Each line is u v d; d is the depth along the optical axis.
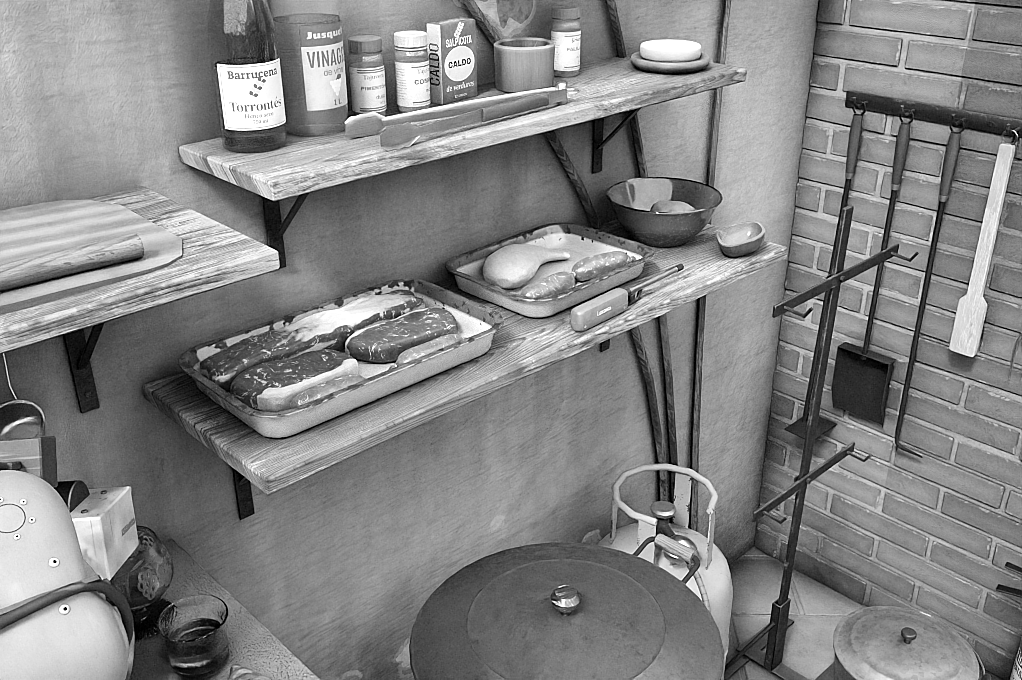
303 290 1.469
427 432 1.743
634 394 2.144
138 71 1.203
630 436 2.185
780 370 2.531
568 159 1.744
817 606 2.562
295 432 1.209
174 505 1.432
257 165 1.183
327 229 1.464
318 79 1.266
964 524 2.286
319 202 1.440
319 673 1.747
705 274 1.658
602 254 1.638
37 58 1.121
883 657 2.019
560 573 1.593
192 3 1.222
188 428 1.255
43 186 1.169
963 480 2.247
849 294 2.316
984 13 1.919
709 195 1.810
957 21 1.960
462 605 1.551
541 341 1.440
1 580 0.615
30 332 0.895
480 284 1.529
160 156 1.255
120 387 1.317
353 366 1.316
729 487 2.574
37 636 0.608
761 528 2.740
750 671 2.362
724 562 2.057
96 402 1.294
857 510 2.484
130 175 1.236
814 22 2.170
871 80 2.122
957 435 2.231
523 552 1.684
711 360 2.317
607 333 1.483
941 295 2.153
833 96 2.200
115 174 1.223
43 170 1.164
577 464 2.081
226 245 1.060
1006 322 2.068
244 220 1.365
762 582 2.646
